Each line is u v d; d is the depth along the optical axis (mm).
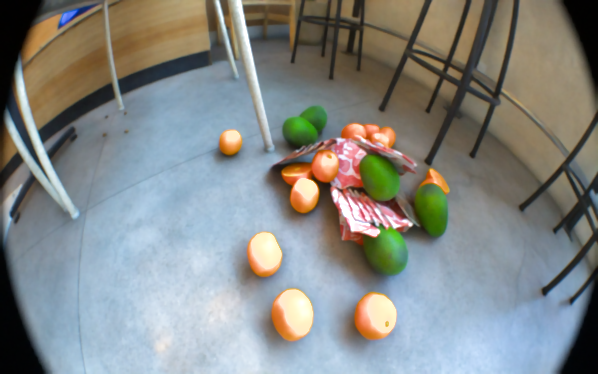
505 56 342
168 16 639
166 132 503
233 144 423
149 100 644
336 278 290
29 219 214
